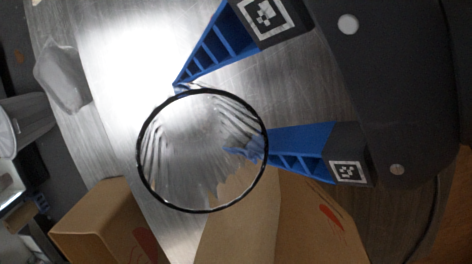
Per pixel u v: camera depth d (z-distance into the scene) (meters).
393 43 0.051
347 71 0.065
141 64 0.299
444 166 0.064
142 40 0.286
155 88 0.309
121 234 0.459
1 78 1.535
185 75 0.143
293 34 0.074
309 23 0.072
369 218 0.353
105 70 0.306
